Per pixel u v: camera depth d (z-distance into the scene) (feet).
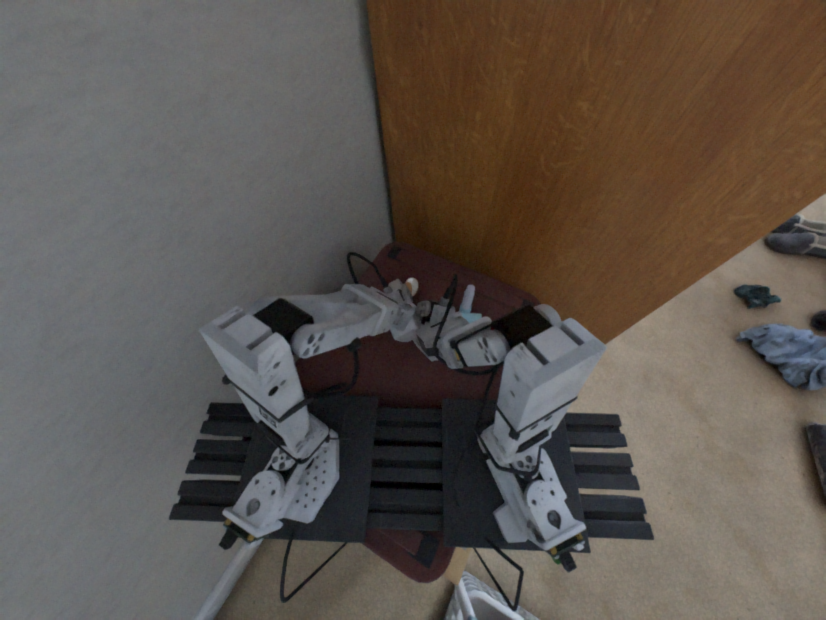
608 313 2.121
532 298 1.713
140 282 1.034
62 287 0.858
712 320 3.873
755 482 2.991
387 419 1.285
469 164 1.711
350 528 1.081
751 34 0.896
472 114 1.480
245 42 1.018
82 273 0.885
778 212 1.202
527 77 1.250
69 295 0.879
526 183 1.633
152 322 1.127
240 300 1.463
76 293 0.892
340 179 1.761
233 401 1.724
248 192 1.261
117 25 0.748
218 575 2.442
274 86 1.172
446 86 1.434
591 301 2.108
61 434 1.010
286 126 1.293
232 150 1.129
